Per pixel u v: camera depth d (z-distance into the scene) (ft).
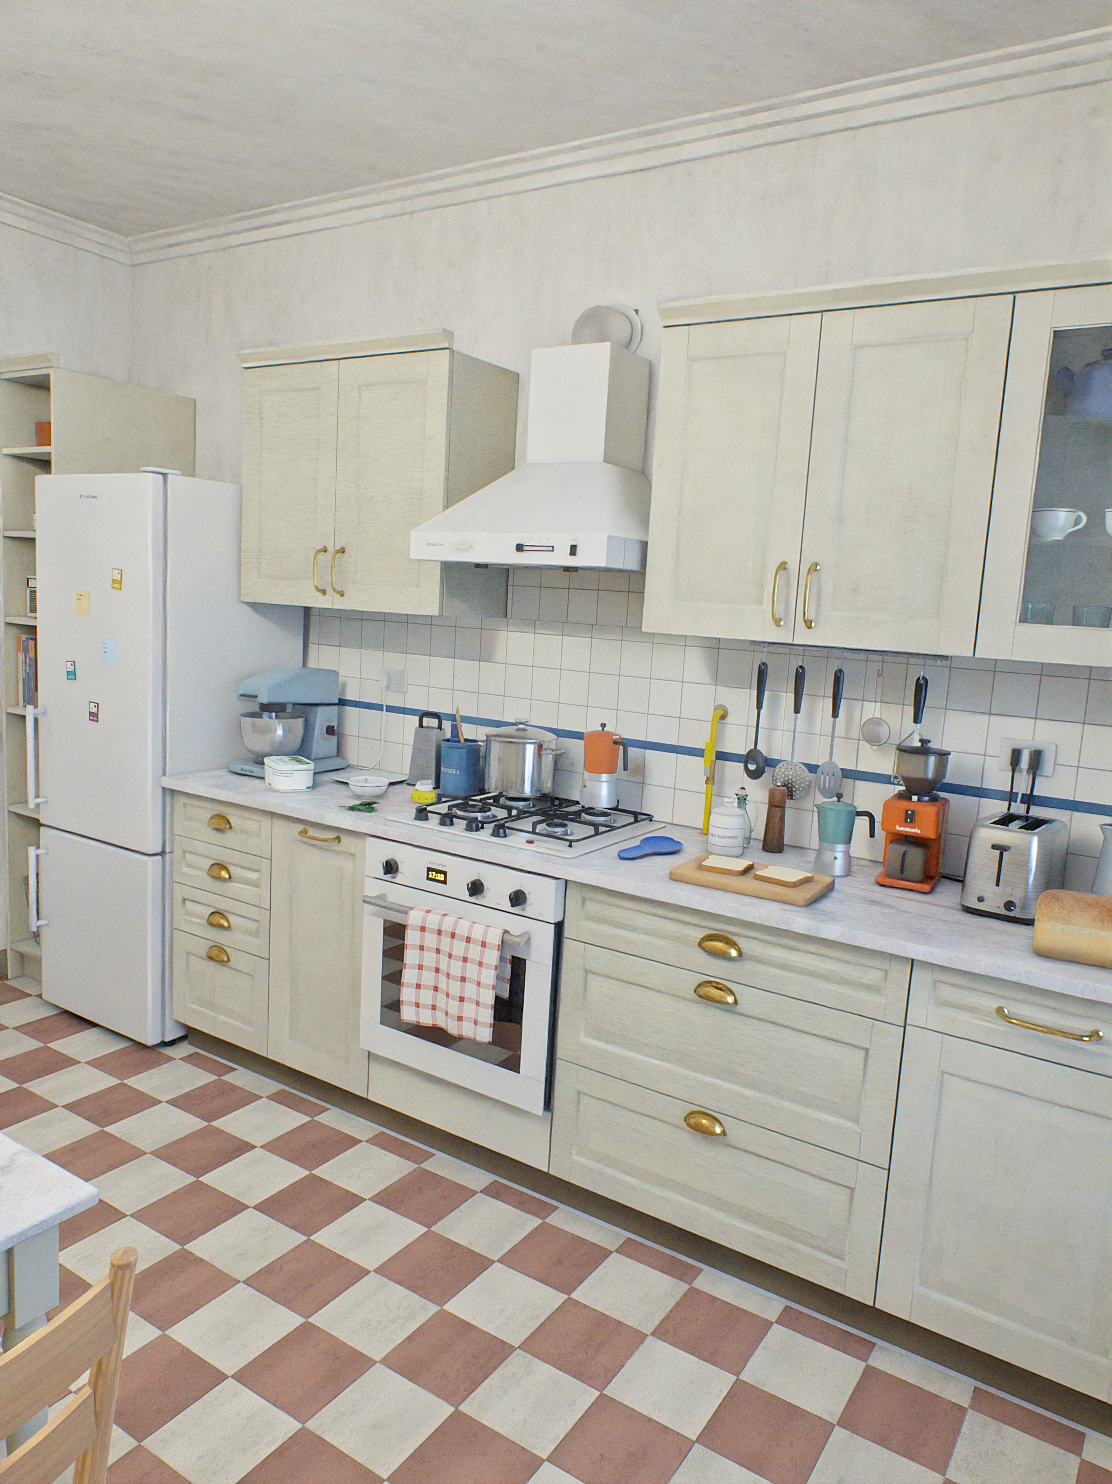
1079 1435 6.546
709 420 7.980
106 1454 3.433
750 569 7.909
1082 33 7.119
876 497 7.354
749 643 8.939
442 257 10.525
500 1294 7.548
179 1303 7.265
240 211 11.602
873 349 7.296
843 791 8.747
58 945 11.589
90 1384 3.340
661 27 7.384
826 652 8.719
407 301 10.816
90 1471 3.408
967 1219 6.648
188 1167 8.933
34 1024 11.537
